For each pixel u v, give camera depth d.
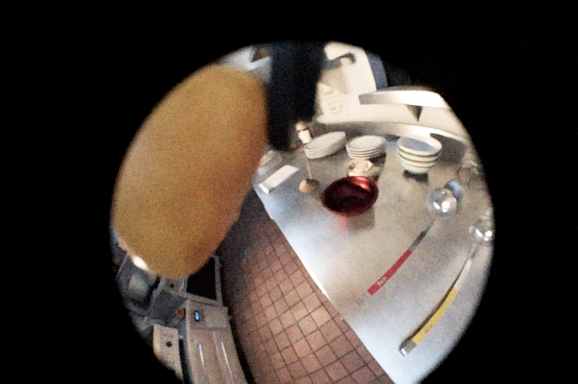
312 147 0.664
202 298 1.108
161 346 0.423
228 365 0.694
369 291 0.213
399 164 0.379
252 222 2.309
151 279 0.769
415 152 0.248
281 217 0.488
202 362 0.552
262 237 1.921
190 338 0.658
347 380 0.585
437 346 0.107
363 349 0.693
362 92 0.392
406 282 0.202
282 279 1.358
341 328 0.856
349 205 0.373
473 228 0.154
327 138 0.670
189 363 0.491
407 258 0.225
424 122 0.290
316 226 0.387
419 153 0.242
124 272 0.713
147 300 0.750
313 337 0.895
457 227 0.190
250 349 1.003
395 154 0.418
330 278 0.281
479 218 0.126
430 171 0.301
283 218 0.479
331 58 0.312
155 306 0.760
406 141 0.306
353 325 0.204
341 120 0.641
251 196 3.051
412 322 0.158
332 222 0.369
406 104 0.242
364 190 0.359
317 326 0.942
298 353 0.850
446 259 0.178
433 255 0.198
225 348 0.858
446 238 0.196
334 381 0.612
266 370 0.822
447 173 0.263
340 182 0.386
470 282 0.126
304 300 1.125
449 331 0.109
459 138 0.200
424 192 0.279
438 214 0.229
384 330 0.174
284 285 1.305
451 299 0.131
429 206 0.243
